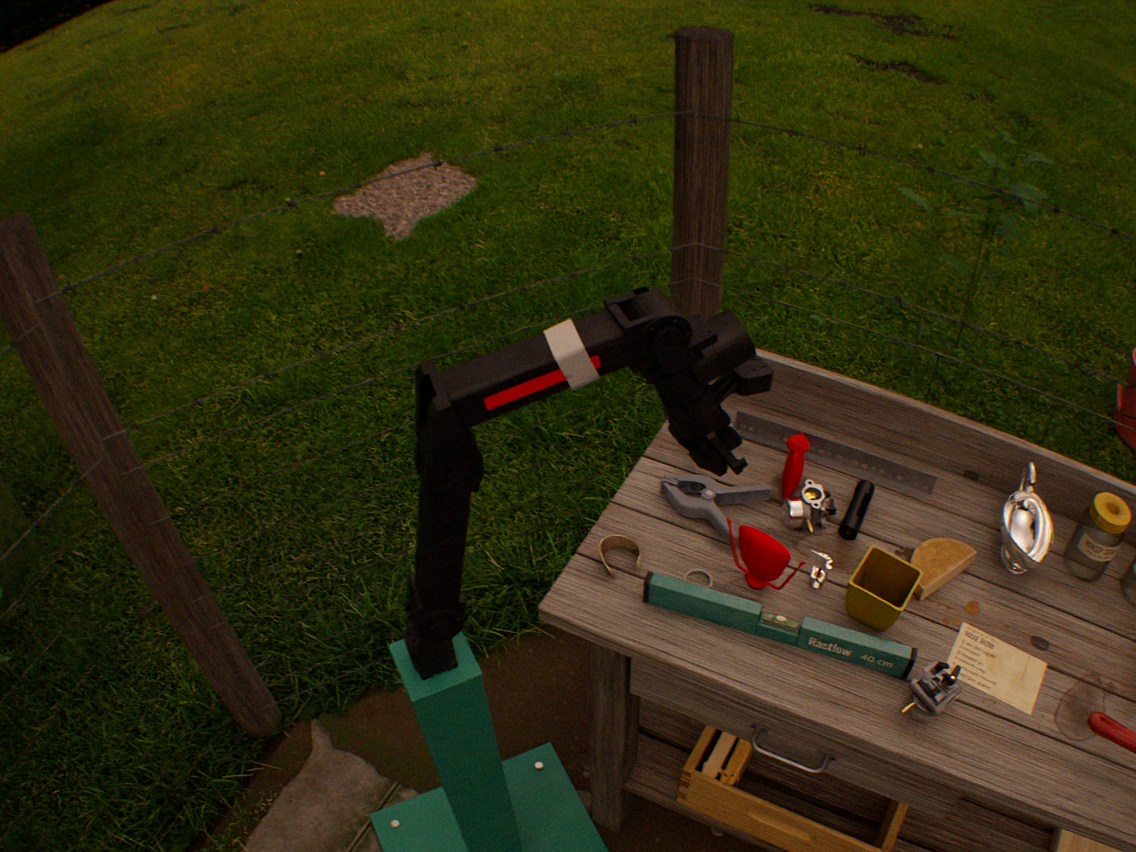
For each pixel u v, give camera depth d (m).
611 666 1.317
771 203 3.609
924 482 1.327
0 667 2.169
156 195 4.327
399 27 6.245
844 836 1.380
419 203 3.836
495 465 2.583
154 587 1.572
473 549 2.374
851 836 1.521
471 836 1.521
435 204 3.812
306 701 2.073
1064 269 3.236
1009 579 1.211
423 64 5.464
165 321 3.360
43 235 4.235
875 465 1.359
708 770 1.498
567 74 5.012
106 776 1.953
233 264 3.605
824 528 1.293
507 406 0.852
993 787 0.995
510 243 3.471
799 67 5.039
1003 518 1.200
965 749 1.036
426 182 3.997
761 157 3.955
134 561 1.522
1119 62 6.138
